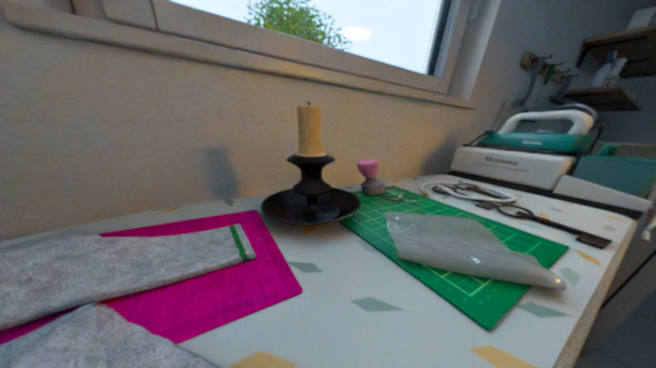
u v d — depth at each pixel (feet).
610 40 3.411
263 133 1.454
